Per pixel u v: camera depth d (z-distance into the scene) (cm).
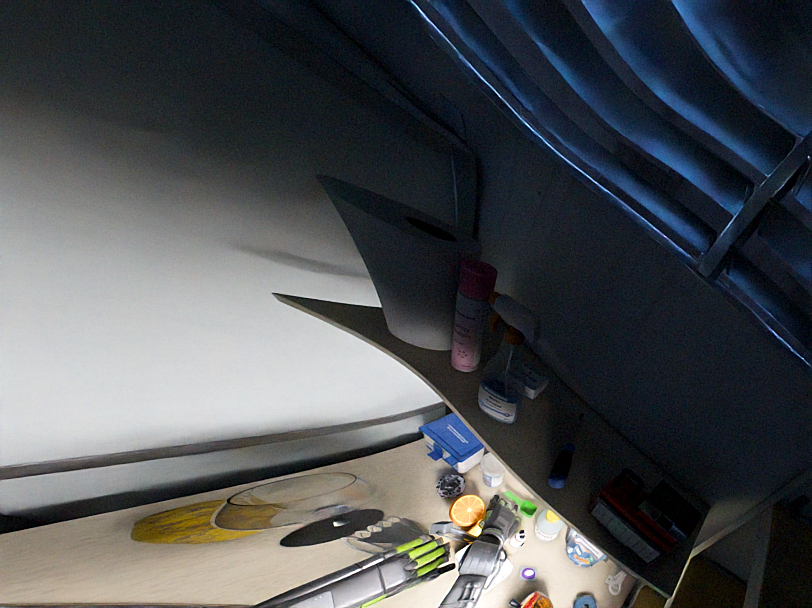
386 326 37.0
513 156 40.4
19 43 29.5
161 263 35.6
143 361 39.7
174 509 45.7
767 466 59.6
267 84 32.1
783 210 39.8
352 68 33.0
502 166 41.6
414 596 49.2
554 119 40.4
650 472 62.5
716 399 55.1
